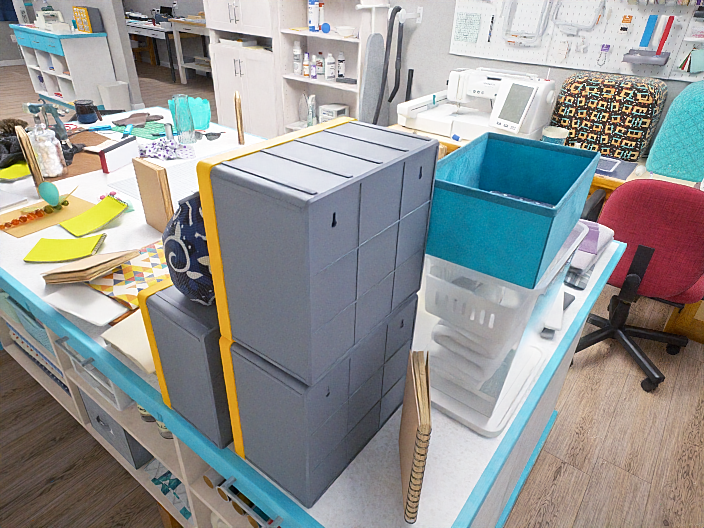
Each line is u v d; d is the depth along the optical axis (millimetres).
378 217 568
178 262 656
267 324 568
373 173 521
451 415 859
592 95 2539
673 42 2505
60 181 1730
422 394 630
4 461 1759
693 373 2274
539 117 2616
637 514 1664
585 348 2272
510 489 1459
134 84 5863
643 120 2444
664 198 1728
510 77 2665
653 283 1899
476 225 665
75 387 1618
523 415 873
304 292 499
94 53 5654
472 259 692
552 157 844
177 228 649
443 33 3228
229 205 515
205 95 6885
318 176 498
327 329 559
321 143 595
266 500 730
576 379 2208
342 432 706
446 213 683
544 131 2609
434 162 644
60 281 1140
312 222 463
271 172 503
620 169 2435
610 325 2341
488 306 729
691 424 2011
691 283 1858
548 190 871
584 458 1846
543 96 2542
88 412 1643
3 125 2008
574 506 1678
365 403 740
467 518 704
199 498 1221
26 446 1814
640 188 1764
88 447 1815
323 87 4011
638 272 1895
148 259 1224
